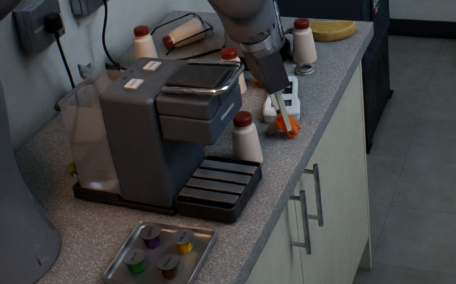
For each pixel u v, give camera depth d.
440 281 2.281
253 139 1.414
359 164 2.114
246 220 1.285
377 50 3.021
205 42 1.982
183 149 1.332
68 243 1.264
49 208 1.362
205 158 1.414
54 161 1.509
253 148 1.418
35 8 1.548
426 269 2.336
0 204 1.138
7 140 1.130
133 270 1.171
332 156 1.826
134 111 1.233
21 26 1.555
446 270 2.323
